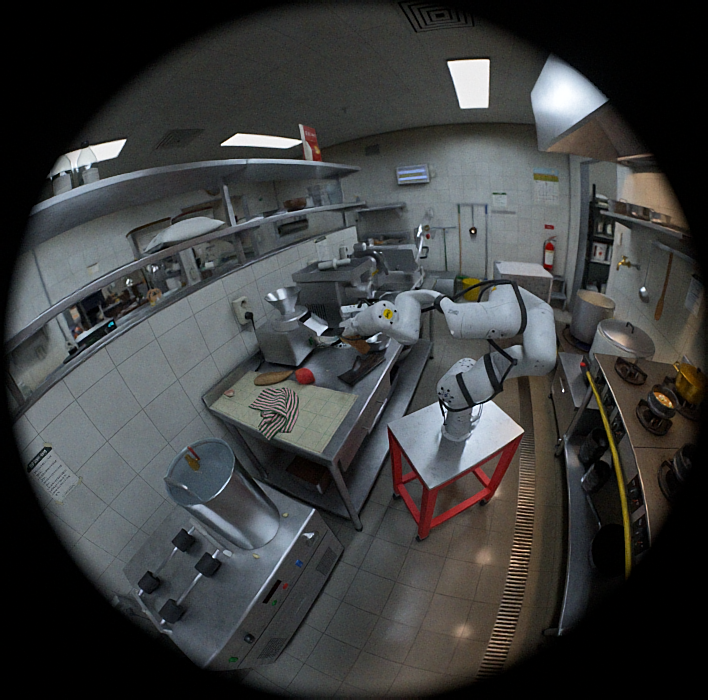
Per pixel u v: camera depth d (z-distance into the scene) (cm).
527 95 129.6
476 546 99.4
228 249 559.6
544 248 292.9
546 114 90.2
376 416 103.5
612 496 78.0
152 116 94.1
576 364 140.4
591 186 209.4
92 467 54.2
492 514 112.2
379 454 141.9
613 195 196.3
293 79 117.2
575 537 71.3
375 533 117.6
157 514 77.1
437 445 87.6
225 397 109.6
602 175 191.2
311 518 73.9
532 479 122.3
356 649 63.6
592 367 95.8
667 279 74.5
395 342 129.0
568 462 106.1
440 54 92.2
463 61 94.9
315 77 120.4
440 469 78.8
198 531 67.7
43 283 126.9
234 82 99.0
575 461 104.8
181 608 40.0
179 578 50.6
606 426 70.1
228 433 117.7
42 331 133.8
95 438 57.1
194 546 62.3
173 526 68.1
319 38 72.9
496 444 81.9
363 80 134.4
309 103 166.7
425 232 364.4
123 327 70.5
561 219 258.6
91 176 47.4
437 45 81.5
